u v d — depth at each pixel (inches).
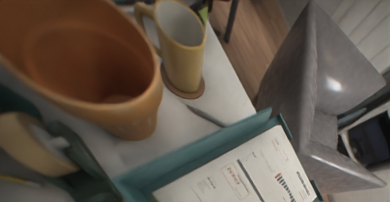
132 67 8.26
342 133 45.10
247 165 10.82
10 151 5.65
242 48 48.60
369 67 28.78
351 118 43.14
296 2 62.57
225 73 13.81
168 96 11.44
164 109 11.26
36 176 8.13
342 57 25.96
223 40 45.58
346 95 31.38
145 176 6.72
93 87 8.51
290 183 12.64
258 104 34.21
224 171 9.97
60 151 7.22
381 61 36.78
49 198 8.30
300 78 20.37
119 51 7.63
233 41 47.20
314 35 21.34
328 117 37.41
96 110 5.76
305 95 19.49
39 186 8.01
